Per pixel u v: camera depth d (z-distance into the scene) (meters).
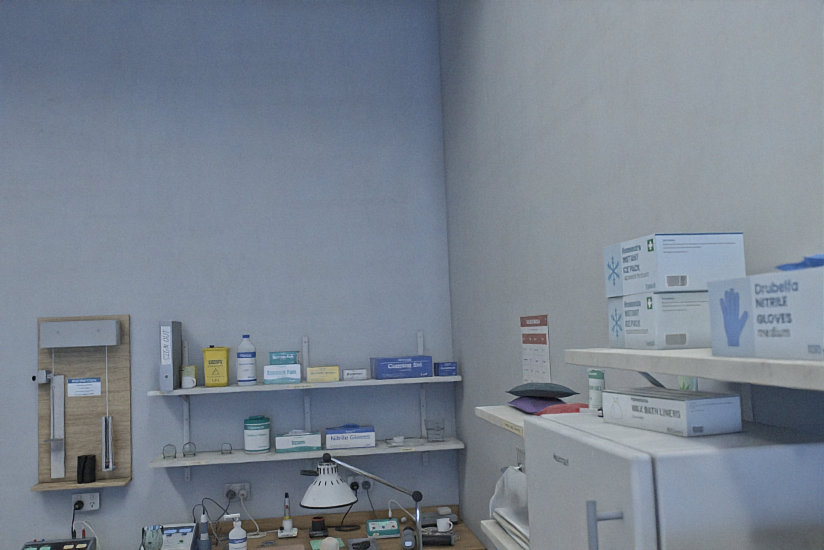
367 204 3.946
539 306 2.484
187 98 3.858
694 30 1.475
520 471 2.721
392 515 3.815
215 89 3.881
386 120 3.995
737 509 0.904
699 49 1.459
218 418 3.760
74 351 3.672
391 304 3.924
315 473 2.889
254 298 3.829
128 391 3.693
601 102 1.932
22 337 3.660
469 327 3.528
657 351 1.126
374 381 3.603
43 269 3.698
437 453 3.899
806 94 1.158
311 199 3.907
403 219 3.967
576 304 2.150
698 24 1.460
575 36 2.097
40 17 3.787
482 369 3.297
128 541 3.657
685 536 0.892
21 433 3.627
